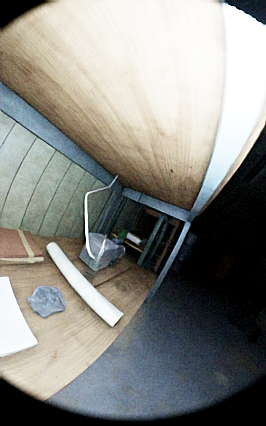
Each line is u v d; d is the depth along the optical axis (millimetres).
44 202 642
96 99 227
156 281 759
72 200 822
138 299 479
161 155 356
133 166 556
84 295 330
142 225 2387
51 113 349
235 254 4524
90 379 131
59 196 720
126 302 428
